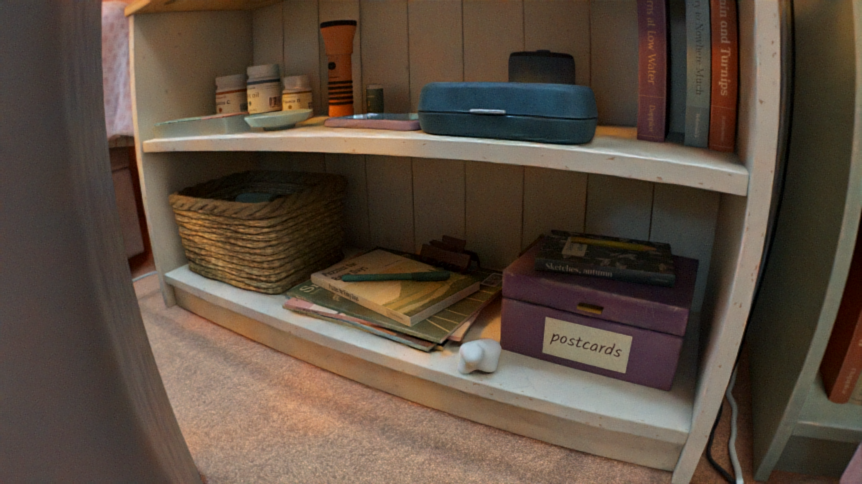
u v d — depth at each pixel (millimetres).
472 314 603
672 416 420
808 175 400
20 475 64
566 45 593
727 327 344
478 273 714
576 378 496
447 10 657
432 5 665
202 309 774
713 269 529
